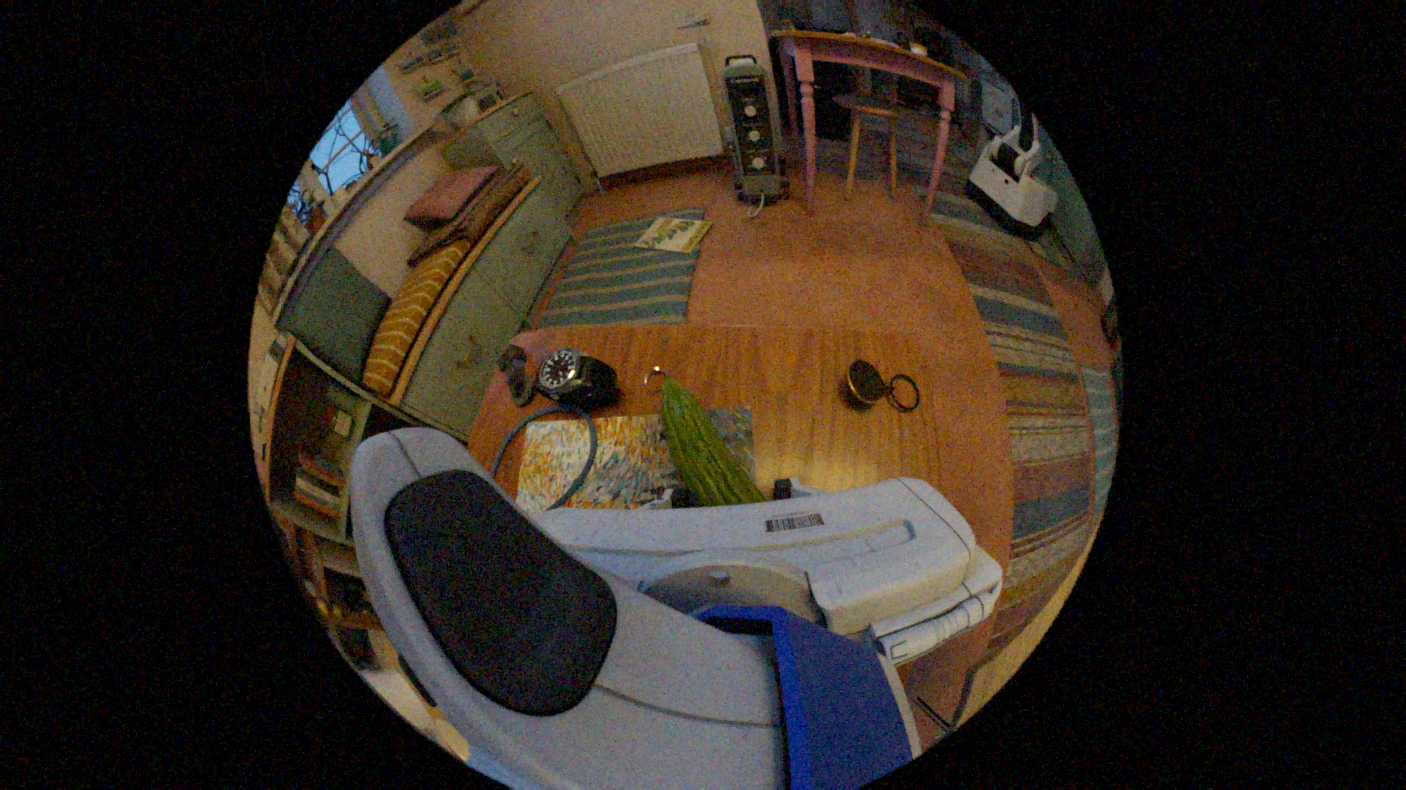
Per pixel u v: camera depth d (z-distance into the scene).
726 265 1.018
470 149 0.836
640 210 1.349
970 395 0.599
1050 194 0.389
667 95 0.971
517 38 0.605
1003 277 0.694
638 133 1.179
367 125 0.391
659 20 0.630
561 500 0.220
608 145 1.248
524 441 0.262
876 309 0.797
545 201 1.087
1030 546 0.327
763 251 1.010
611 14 0.581
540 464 0.246
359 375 0.594
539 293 1.183
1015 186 0.556
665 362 0.261
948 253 0.815
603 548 0.107
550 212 1.129
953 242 0.826
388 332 0.629
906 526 0.085
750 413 0.221
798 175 1.218
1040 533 0.322
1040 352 0.532
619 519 0.131
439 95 0.614
